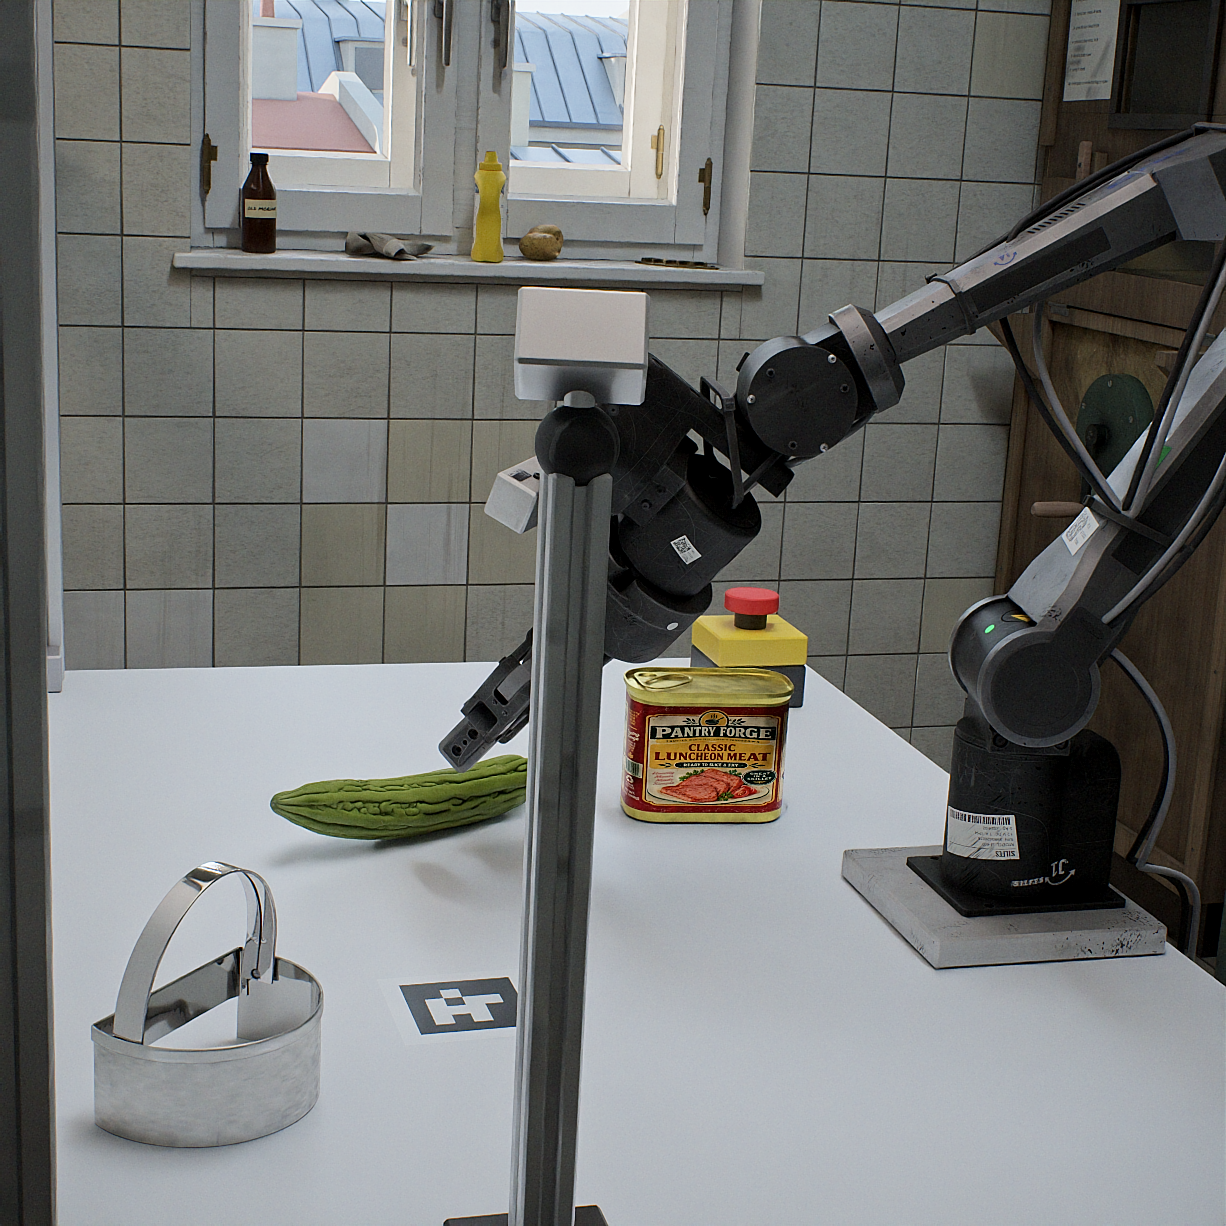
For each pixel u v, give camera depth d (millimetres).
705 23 3661
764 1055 906
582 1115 842
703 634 1467
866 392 991
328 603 3600
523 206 3653
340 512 3565
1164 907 3414
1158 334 3296
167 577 3509
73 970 957
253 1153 798
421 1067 877
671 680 1215
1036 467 3740
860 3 3596
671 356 3662
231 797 1207
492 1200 772
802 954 1019
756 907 1078
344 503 3566
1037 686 1013
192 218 3515
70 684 1423
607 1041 911
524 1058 689
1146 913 1054
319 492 3546
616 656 1039
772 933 1044
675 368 3670
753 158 3612
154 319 3394
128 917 1022
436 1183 782
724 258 3761
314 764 1276
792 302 3701
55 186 1347
